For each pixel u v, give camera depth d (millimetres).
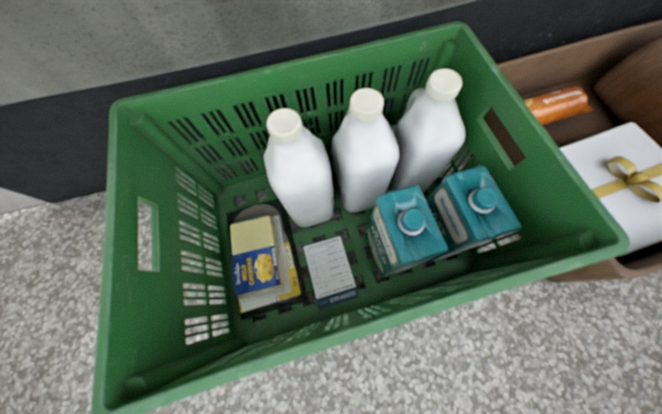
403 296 410
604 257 226
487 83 325
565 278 425
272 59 389
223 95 336
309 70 339
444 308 214
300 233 498
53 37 299
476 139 373
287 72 332
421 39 346
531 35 504
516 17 454
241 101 353
